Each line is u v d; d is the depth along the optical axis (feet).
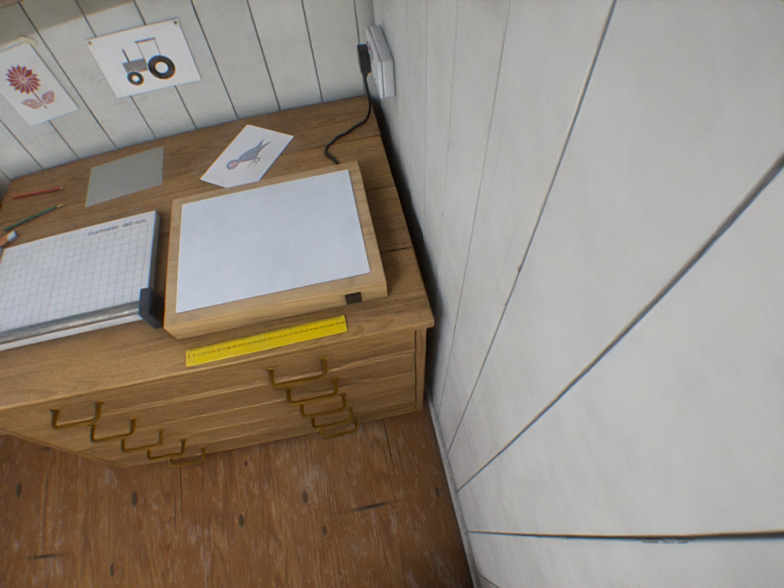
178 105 3.486
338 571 4.237
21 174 3.619
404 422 4.959
